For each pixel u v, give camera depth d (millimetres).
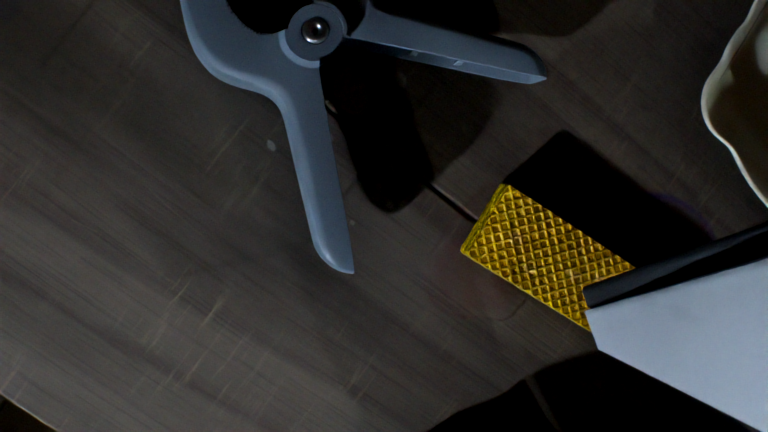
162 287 357
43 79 340
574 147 390
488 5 378
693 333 55
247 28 357
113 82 347
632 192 398
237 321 364
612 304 64
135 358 356
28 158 342
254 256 364
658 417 410
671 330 58
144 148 352
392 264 377
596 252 380
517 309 390
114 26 346
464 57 340
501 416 386
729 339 52
